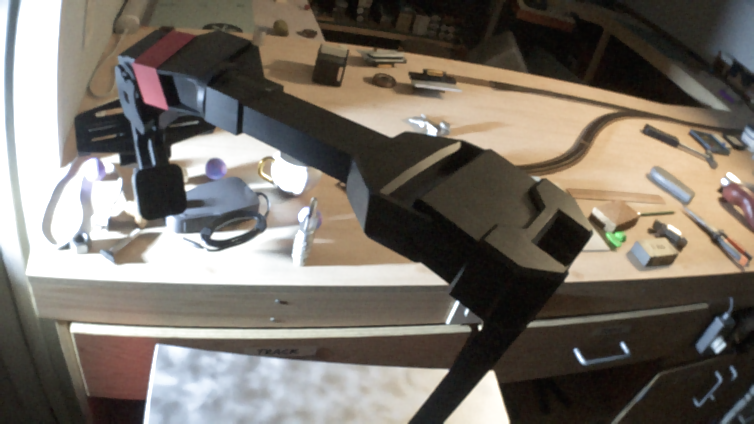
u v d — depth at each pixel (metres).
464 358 0.342
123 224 0.753
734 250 1.157
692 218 1.266
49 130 0.753
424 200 0.284
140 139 0.484
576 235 0.315
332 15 3.299
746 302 1.254
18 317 0.972
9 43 0.640
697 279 1.071
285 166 0.872
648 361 1.319
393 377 0.752
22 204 0.819
